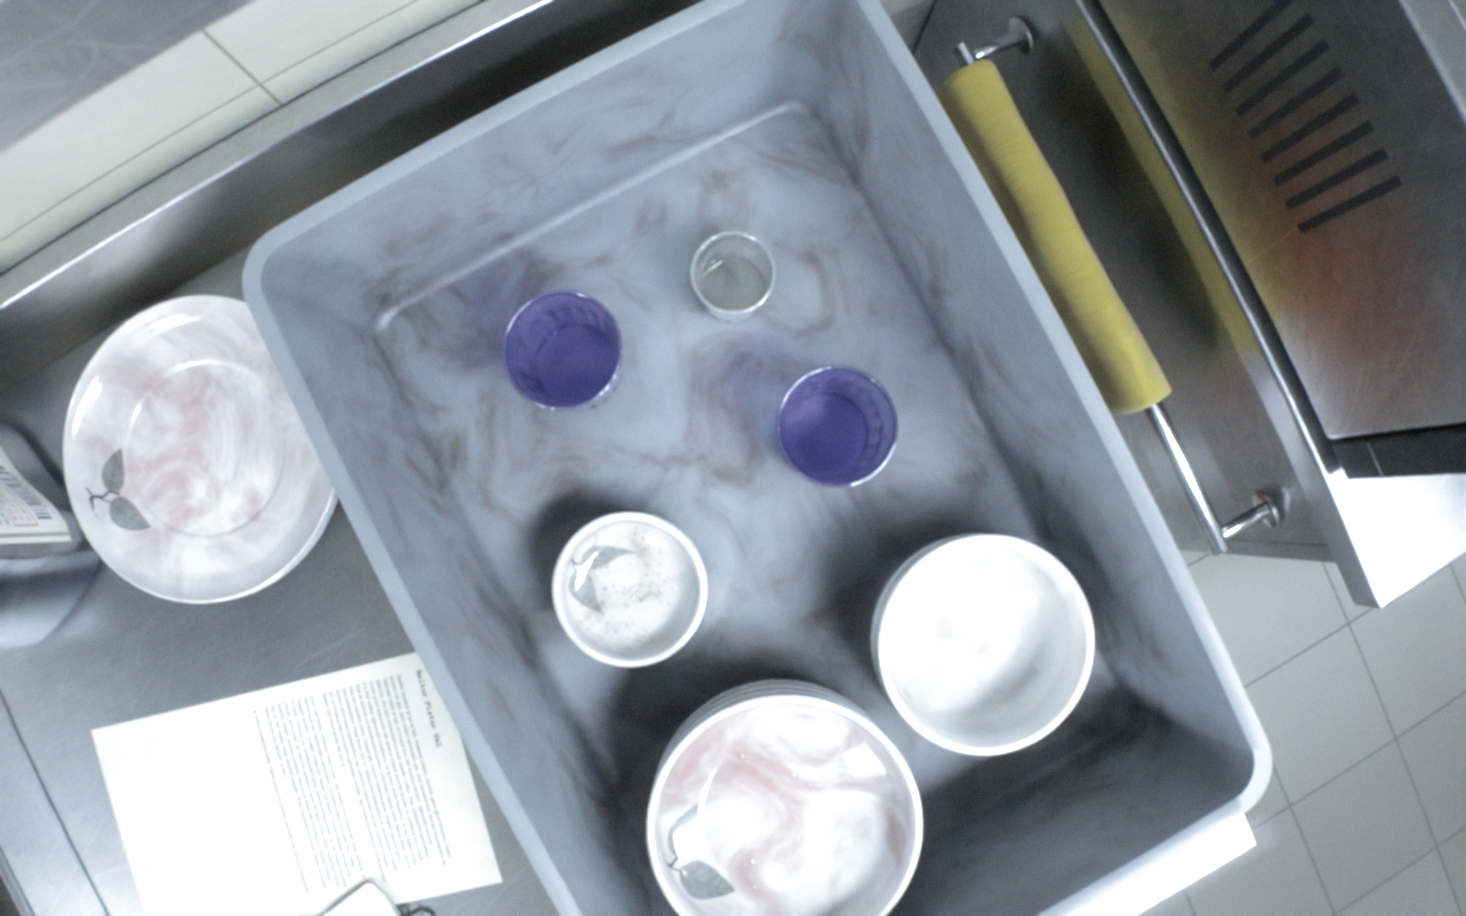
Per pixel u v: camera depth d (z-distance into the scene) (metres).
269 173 0.671
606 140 0.690
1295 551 0.865
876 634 0.677
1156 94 0.743
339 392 0.645
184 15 0.128
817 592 0.748
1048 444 0.672
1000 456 0.748
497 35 0.652
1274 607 1.599
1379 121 0.535
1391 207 0.560
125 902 0.742
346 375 0.668
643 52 0.613
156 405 0.736
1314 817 1.588
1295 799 1.589
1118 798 0.666
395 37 0.640
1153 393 0.849
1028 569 0.696
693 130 0.736
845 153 0.743
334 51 0.619
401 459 0.688
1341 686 1.595
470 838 0.744
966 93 0.871
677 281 0.755
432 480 0.722
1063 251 0.861
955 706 0.704
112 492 0.729
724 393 0.752
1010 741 0.658
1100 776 0.703
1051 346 0.608
